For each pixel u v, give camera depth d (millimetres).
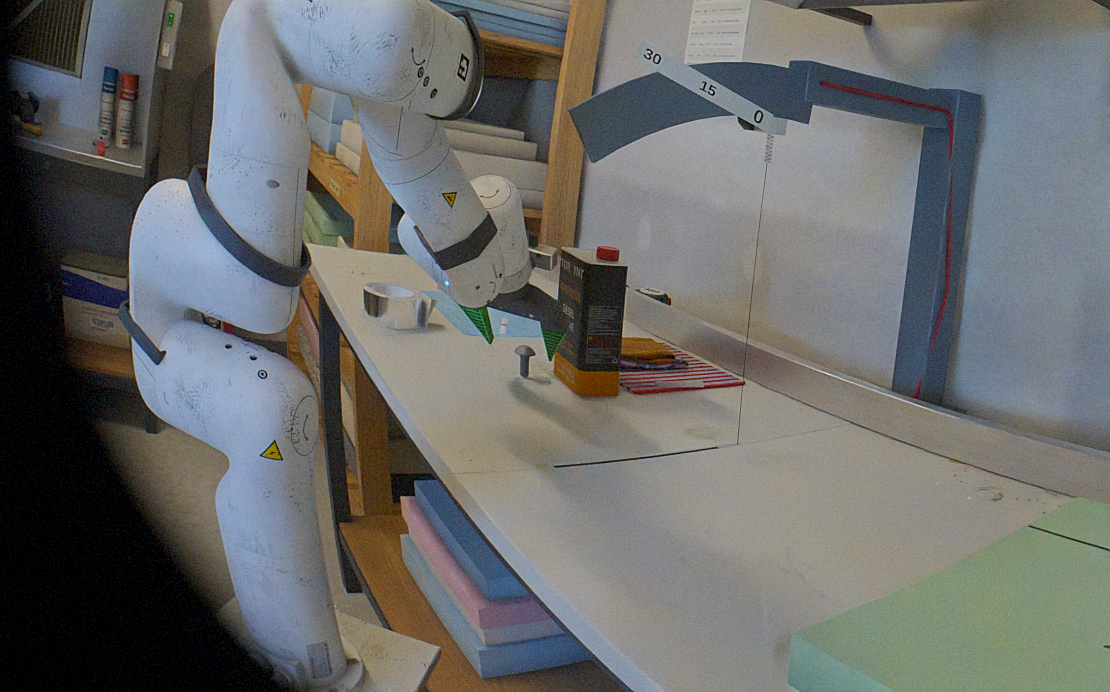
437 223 662
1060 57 1209
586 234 1987
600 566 524
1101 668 388
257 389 371
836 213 1435
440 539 1106
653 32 1935
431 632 971
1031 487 853
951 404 1200
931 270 1166
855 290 1372
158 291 359
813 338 1412
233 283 375
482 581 978
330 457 1236
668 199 1770
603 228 1934
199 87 2152
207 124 2189
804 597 542
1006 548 586
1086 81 1173
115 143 1590
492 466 657
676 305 1686
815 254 1449
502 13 1912
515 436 754
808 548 638
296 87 2537
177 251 361
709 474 782
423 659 447
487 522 552
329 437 1245
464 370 921
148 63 1839
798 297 1455
